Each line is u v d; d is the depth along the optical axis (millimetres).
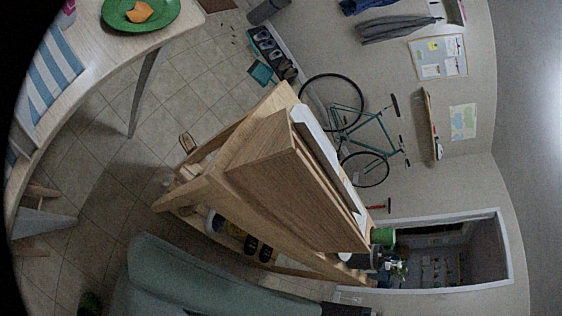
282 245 432
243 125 263
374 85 1806
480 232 2783
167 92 670
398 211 2287
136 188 548
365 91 1894
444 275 3671
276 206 269
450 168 2236
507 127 1333
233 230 755
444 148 2241
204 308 312
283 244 422
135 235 357
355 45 1469
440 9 889
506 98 1163
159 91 624
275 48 1534
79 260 222
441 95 1659
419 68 1487
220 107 1010
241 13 1084
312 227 300
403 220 2166
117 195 455
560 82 333
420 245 4271
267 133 232
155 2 101
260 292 479
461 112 1729
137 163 555
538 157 861
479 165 2005
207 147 535
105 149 393
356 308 1454
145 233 366
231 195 241
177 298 262
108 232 392
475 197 1823
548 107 562
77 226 246
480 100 1503
